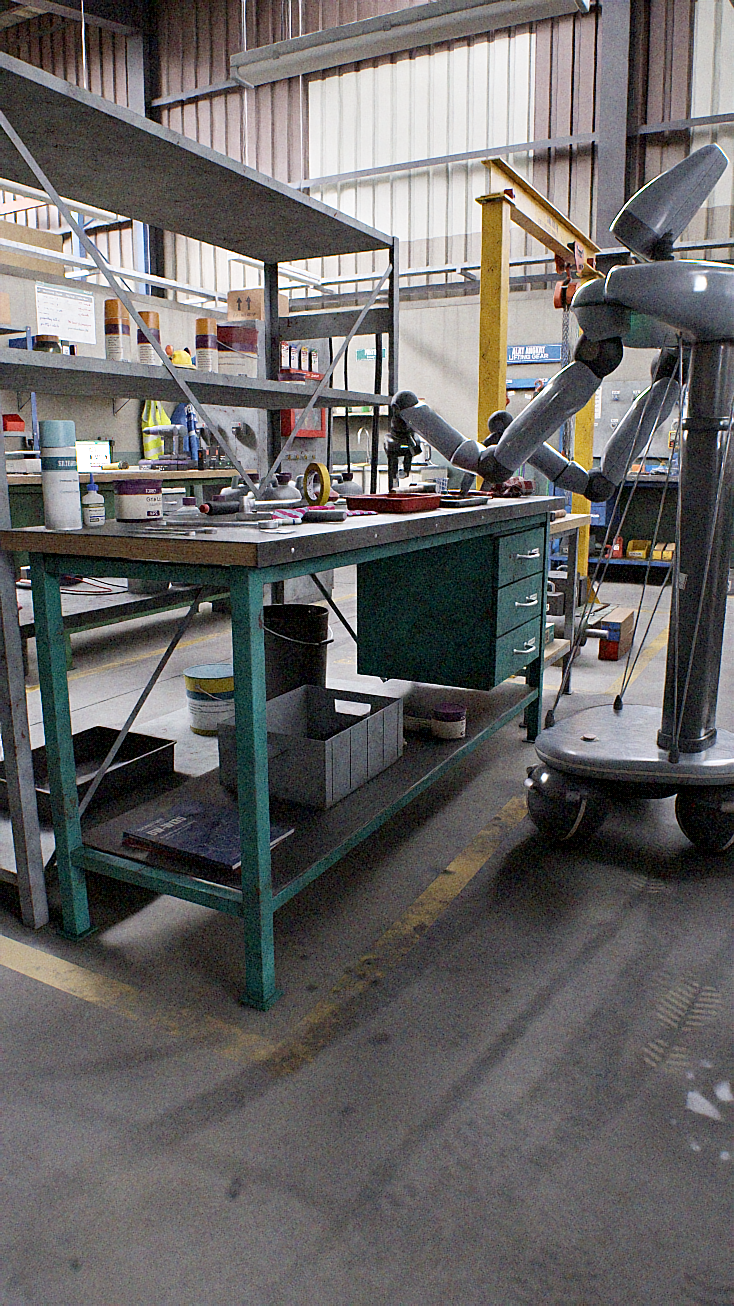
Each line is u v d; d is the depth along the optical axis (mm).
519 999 1584
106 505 4240
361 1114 1300
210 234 2758
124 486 1737
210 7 8377
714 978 1637
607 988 1614
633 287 1762
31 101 1671
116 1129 1264
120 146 1943
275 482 2696
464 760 2856
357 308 7997
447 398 7766
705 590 2029
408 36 2576
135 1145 1233
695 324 1792
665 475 6658
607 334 1892
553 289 7125
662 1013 1535
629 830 2309
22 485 4238
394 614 2669
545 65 7006
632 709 2484
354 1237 1082
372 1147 1234
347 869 2099
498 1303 987
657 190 1906
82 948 1749
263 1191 1154
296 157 8246
